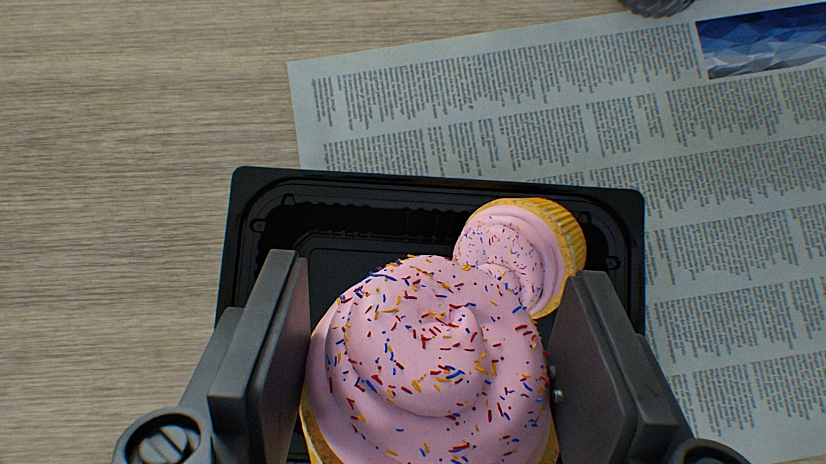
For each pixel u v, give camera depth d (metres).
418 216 0.310
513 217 0.251
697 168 0.345
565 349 0.109
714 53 0.356
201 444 0.072
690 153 0.347
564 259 0.248
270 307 0.093
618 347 0.090
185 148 0.348
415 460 0.098
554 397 0.110
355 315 0.106
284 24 0.360
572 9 0.361
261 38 0.358
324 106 0.351
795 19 0.359
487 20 0.360
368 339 0.101
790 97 0.352
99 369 0.328
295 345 0.104
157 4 0.362
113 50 0.357
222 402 0.077
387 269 0.114
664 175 0.345
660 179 0.344
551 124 0.349
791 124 0.349
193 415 0.076
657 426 0.078
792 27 0.359
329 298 0.332
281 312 0.094
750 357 0.328
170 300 0.334
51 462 0.321
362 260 0.336
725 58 0.356
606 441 0.086
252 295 0.095
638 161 0.346
